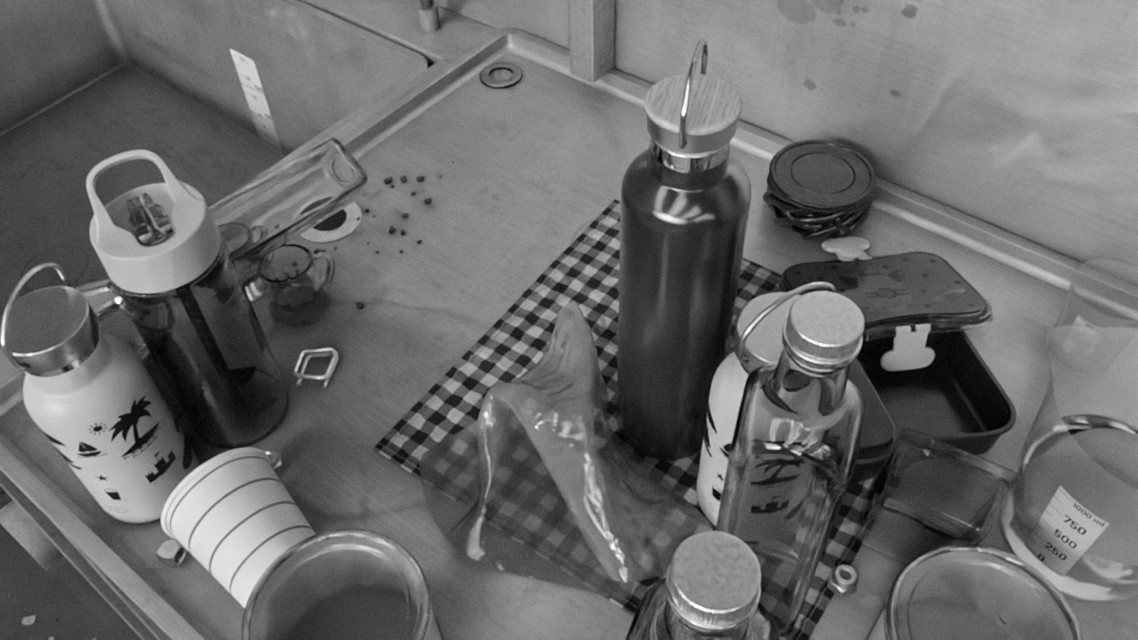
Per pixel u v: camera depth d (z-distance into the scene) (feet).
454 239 2.656
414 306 2.491
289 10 3.576
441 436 2.208
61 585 5.114
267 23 3.739
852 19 2.440
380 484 2.131
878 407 2.062
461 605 1.933
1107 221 2.336
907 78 2.446
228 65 4.181
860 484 2.084
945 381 2.255
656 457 2.132
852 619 1.888
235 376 2.033
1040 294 2.454
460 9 3.404
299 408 2.280
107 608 5.014
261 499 1.875
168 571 2.001
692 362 1.871
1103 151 2.232
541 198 2.760
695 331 1.799
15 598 5.064
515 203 2.749
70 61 4.638
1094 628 1.856
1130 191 2.250
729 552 1.074
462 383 2.310
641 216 1.623
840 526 2.020
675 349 1.836
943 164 2.538
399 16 3.430
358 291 2.533
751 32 2.667
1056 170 2.340
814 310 1.301
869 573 1.952
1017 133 2.345
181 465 2.054
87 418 1.786
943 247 2.579
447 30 3.357
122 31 4.685
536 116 3.024
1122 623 1.860
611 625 1.896
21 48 4.411
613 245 2.617
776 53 2.658
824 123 2.705
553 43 3.210
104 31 4.708
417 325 2.446
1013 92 2.285
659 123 1.505
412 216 2.725
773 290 2.487
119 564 1.950
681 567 1.064
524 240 2.645
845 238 2.583
